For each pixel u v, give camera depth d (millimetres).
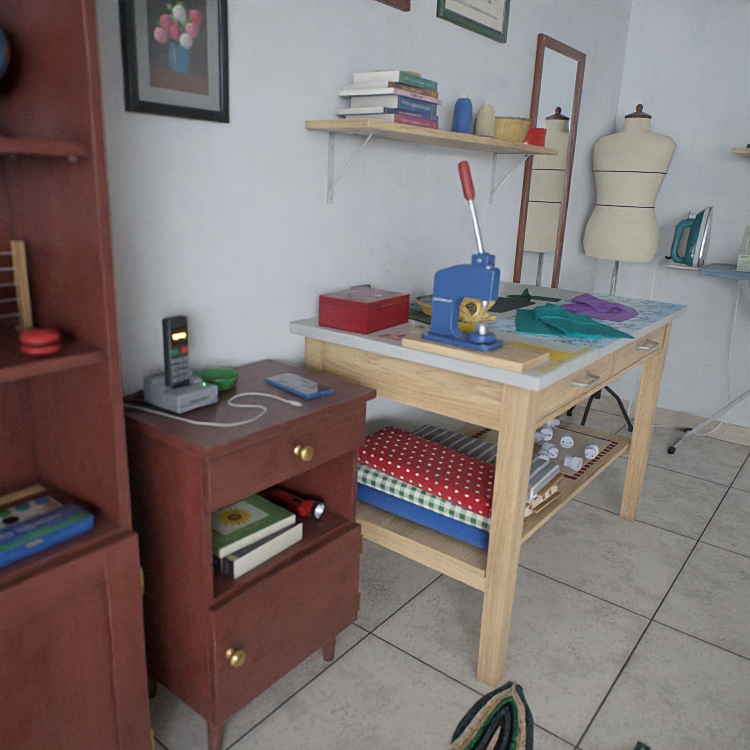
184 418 1226
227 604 1231
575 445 2288
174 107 1304
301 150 1623
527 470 1443
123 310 1326
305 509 1528
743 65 2901
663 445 3145
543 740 1433
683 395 3331
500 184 2385
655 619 1857
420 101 1673
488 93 2263
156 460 1221
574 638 1764
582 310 2035
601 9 2860
